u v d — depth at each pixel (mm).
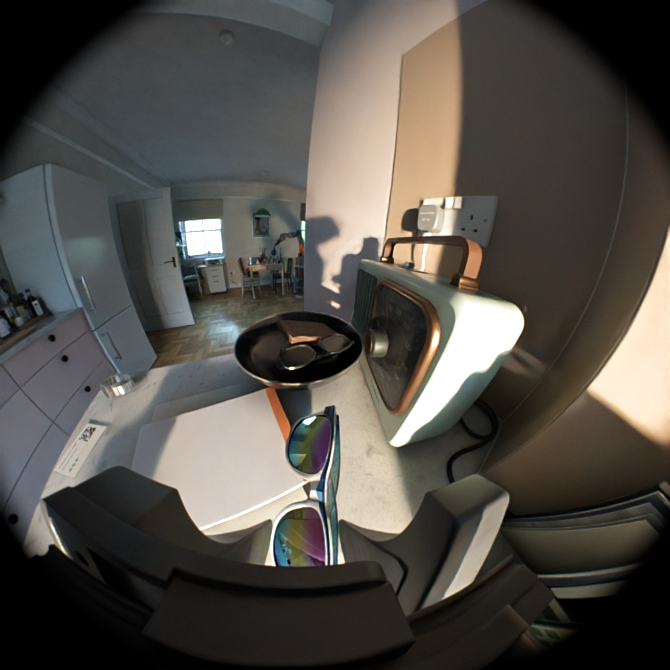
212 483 105
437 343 107
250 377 267
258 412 192
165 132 801
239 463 131
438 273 283
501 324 90
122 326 824
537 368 153
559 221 97
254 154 1844
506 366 196
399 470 153
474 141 142
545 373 142
